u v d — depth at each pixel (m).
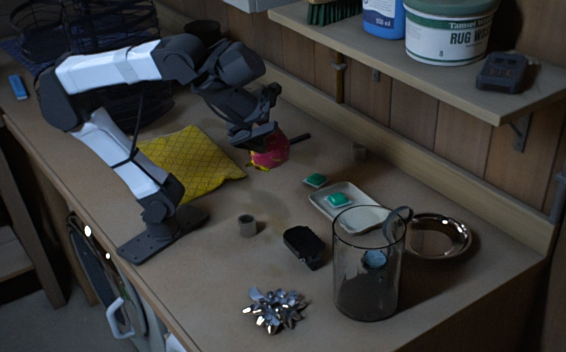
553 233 1.232
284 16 1.308
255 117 1.122
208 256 1.305
